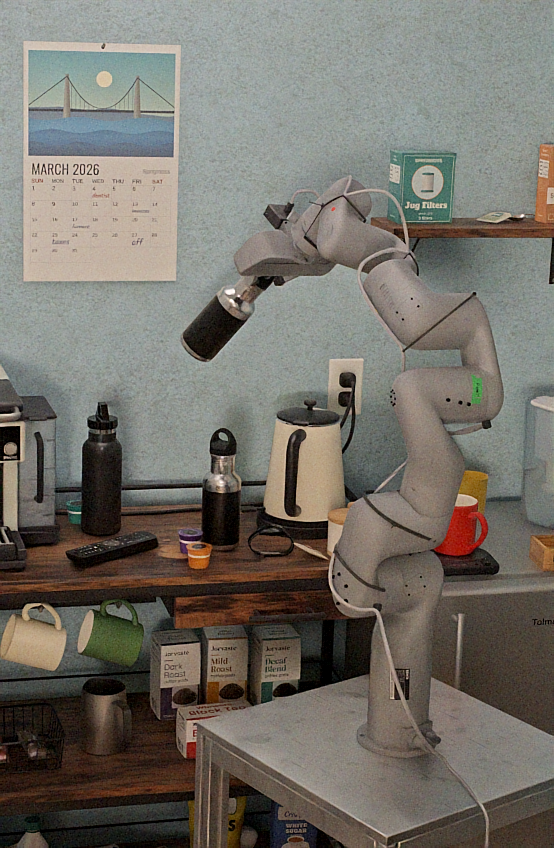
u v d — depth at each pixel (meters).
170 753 3.233
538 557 3.197
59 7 3.170
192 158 3.299
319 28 3.297
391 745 2.681
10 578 2.976
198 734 2.768
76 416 3.368
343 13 3.301
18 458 2.974
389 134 3.382
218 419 3.440
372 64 3.339
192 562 3.055
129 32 3.212
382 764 2.643
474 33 3.374
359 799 2.528
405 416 2.504
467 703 2.878
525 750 2.711
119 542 3.112
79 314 3.320
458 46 3.372
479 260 3.493
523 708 3.165
